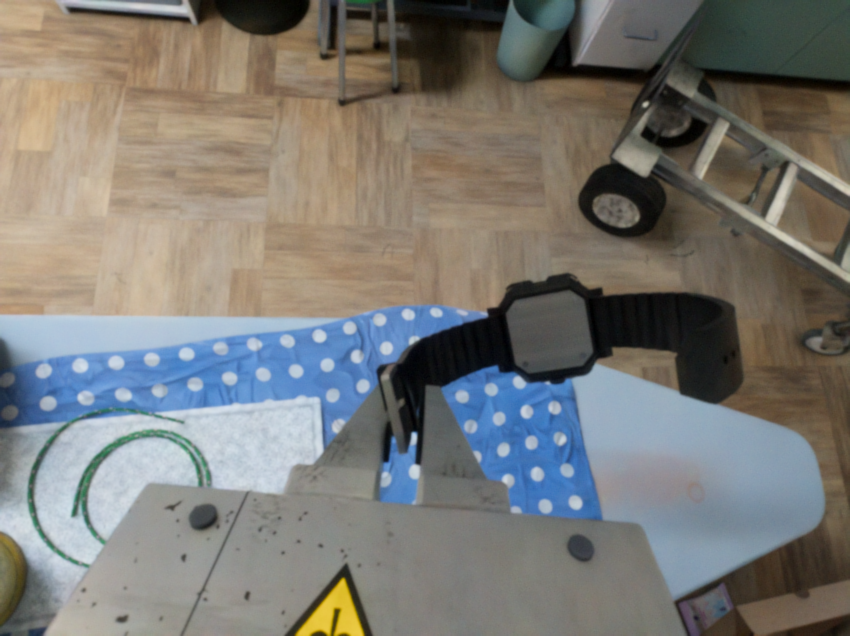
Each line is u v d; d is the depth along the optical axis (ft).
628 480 1.704
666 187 5.391
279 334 1.661
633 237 5.177
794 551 4.582
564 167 5.274
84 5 4.826
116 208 4.503
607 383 1.782
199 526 0.342
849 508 4.761
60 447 1.475
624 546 0.364
